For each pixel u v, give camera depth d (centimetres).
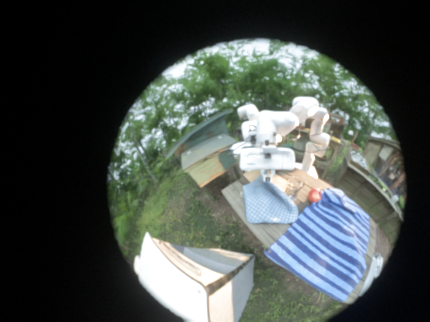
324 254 14.2
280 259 17.2
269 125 19.6
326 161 122.0
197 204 125.3
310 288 27.8
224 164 76.0
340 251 11.8
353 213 18.0
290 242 20.2
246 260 36.4
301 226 23.0
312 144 45.7
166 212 114.9
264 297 31.2
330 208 23.0
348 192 88.3
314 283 8.5
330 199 23.2
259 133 21.5
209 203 124.5
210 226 95.6
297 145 155.1
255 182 40.5
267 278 48.4
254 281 46.8
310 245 17.9
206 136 68.1
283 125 19.7
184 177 213.2
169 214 110.9
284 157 24.1
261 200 29.5
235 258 40.3
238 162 87.4
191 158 52.9
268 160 24.6
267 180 27.5
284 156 24.0
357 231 13.1
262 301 27.3
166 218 103.3
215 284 8.1
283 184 37.6
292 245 19.4
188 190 158.3
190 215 107.0
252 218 26.7
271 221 24.9
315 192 25.3
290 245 19.5
